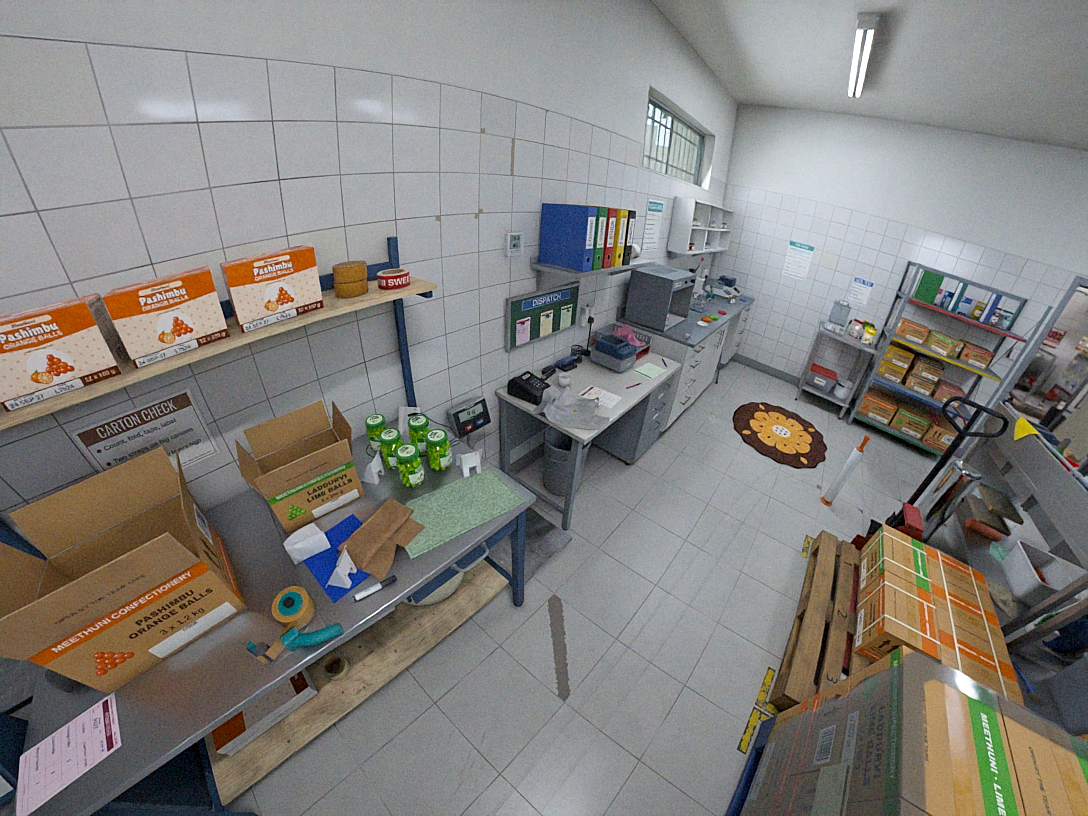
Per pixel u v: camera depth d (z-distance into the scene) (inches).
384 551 36.79
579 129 63.93
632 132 77.19
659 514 87.45
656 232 106.46
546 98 54.51
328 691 39.80
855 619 54.01
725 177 139.40
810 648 49.90
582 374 86.76
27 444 19.60
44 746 13.00
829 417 133.02
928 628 41.35
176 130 21.70
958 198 83.11
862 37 50.26
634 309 102.77
